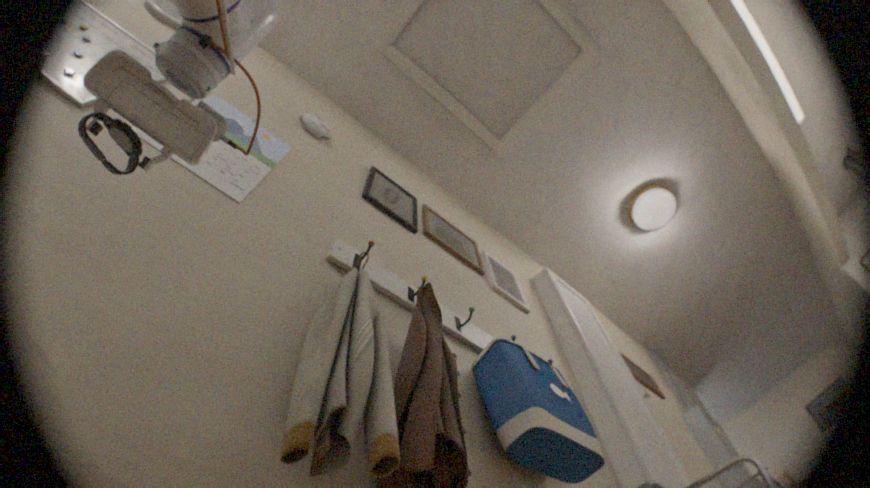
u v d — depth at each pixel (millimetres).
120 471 362
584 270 2497
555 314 1764
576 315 1770
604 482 1053
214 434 470
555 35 1785
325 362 550
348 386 552
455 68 1848
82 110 677
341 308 658
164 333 517
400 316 964
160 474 391
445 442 638
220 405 504
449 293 1250
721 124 2023
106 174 626
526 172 2130
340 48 1763
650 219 2190
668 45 1804
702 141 2073
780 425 3145
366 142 1793
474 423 859
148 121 502
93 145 449
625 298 2640
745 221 2363
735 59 1587
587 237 2367
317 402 497
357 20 1705
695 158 2125
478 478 740
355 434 509
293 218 948
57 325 412
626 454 1143
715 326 2850
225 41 496
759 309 2792
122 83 482
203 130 543
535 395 814
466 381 958
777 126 1720
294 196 1023
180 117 527
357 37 1743
